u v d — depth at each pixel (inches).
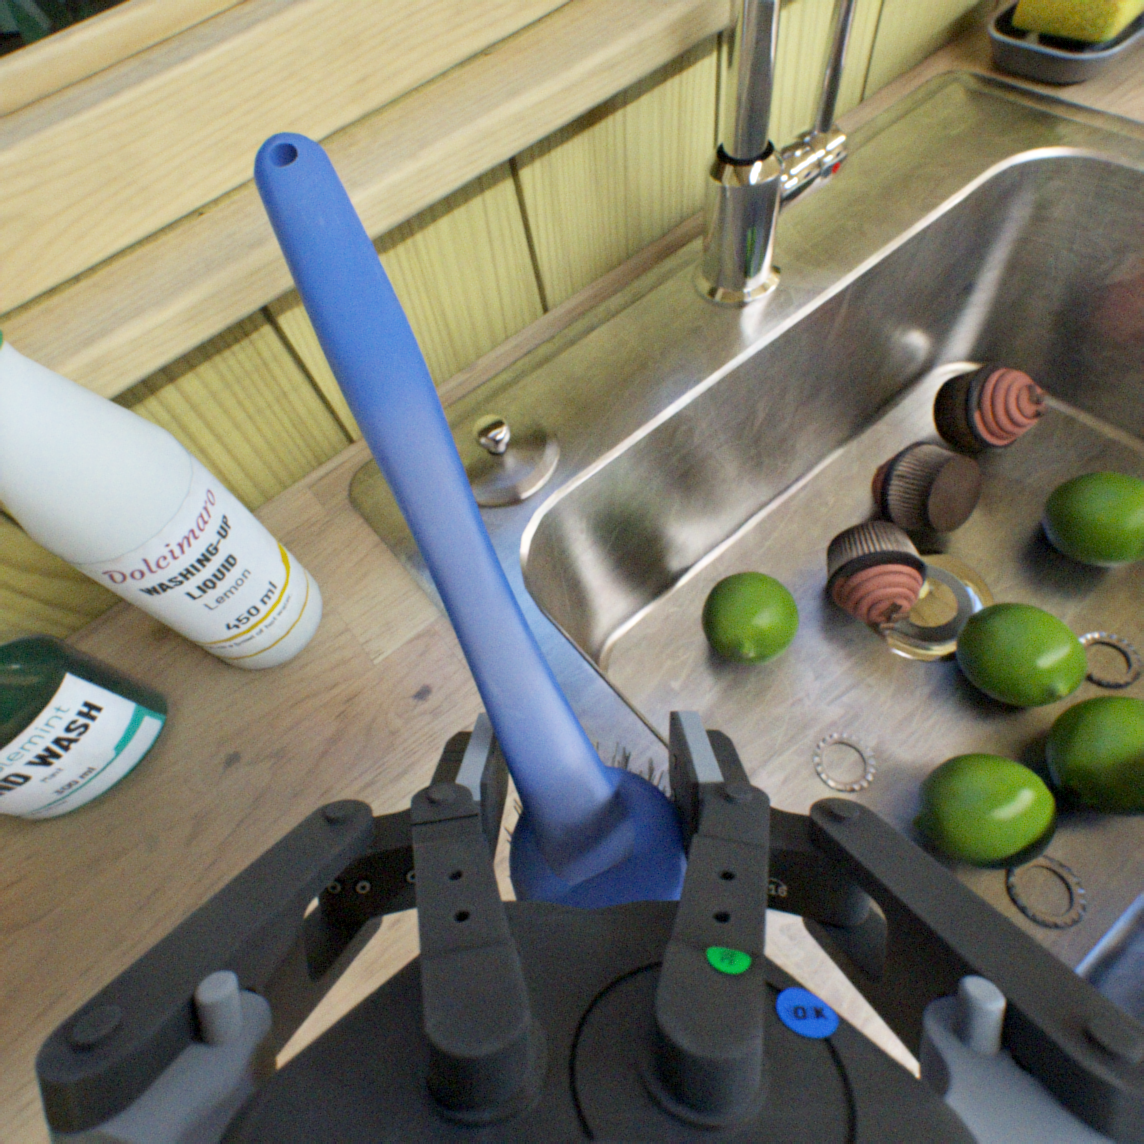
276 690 13.31
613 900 5.90
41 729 10.79
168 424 13.17
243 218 11.00
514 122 11.71
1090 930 14.91
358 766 12.30
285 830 11.92
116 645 14.42
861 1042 3.27
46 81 9.95
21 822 12.75
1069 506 17.81
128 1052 3.26
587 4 12.87
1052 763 15.53
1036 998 3.44
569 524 15.41
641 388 15.61
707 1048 2.88
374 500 15.09
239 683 13.51
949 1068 3.40
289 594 12.71
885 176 18.03
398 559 14.37
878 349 19.68
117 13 10.04
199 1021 3.59
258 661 13.08
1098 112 17.85
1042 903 15.27
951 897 4.13
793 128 18.94
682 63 15.25
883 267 17.05
